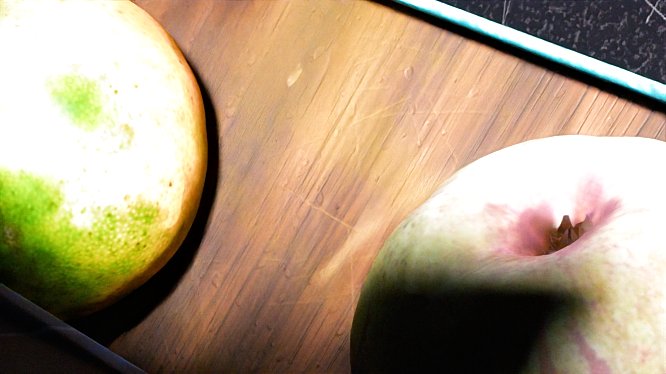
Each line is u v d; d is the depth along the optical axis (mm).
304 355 358
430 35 350
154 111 366
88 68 364
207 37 411
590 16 304
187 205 377
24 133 359
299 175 373
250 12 400
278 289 370
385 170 352
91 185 360
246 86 395
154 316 403
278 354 365
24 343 197
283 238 372
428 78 348
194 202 380
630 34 296
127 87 365
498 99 331
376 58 362
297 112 378
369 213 352
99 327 419
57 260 367
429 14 341
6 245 366
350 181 359
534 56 326
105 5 378
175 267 401
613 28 299
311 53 379
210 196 396
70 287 374
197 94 382
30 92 361
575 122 315
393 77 356
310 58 379
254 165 386
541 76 324
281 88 385
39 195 359
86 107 360
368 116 359
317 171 368
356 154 360
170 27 425
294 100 380
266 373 366
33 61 364
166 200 370
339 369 349
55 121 359
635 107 305
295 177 374
